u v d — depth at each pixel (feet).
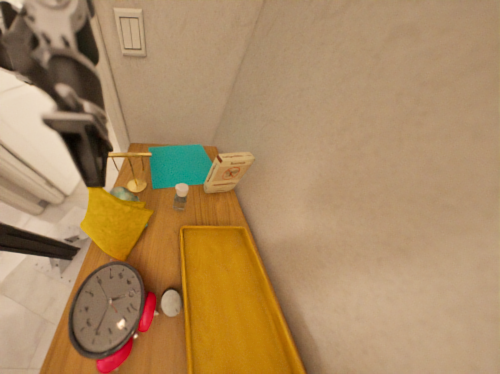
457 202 0.311
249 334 0.641
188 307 0.697
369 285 0.440
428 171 0.347
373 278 0.432
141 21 1.083
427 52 0.354
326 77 0.582
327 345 0.546
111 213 0.630
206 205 1.153
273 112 0.873
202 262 0.841
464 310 0.300
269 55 0.926
